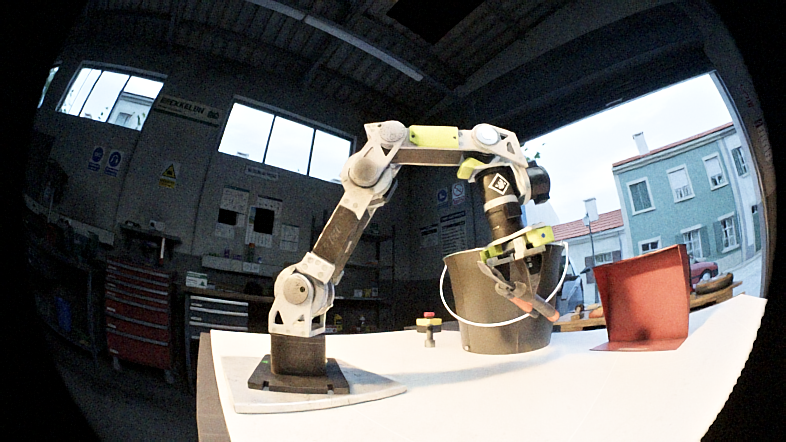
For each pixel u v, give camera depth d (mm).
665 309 303
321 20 2176
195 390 1427
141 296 1347
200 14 2030
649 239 8950
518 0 2515
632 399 155
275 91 3106
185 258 2067
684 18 887
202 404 184
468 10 2736
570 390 244
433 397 300
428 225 3794
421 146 417
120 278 1259
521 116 2736
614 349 351
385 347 678
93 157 1413
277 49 2849
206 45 2467
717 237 5692
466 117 3614
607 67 1791
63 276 926
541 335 514
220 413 180
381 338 839
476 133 412
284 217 2885
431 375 407
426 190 3967
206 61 2484
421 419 233
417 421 228
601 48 1826
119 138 1675
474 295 572
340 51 3123
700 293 758
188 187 2218
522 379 331
